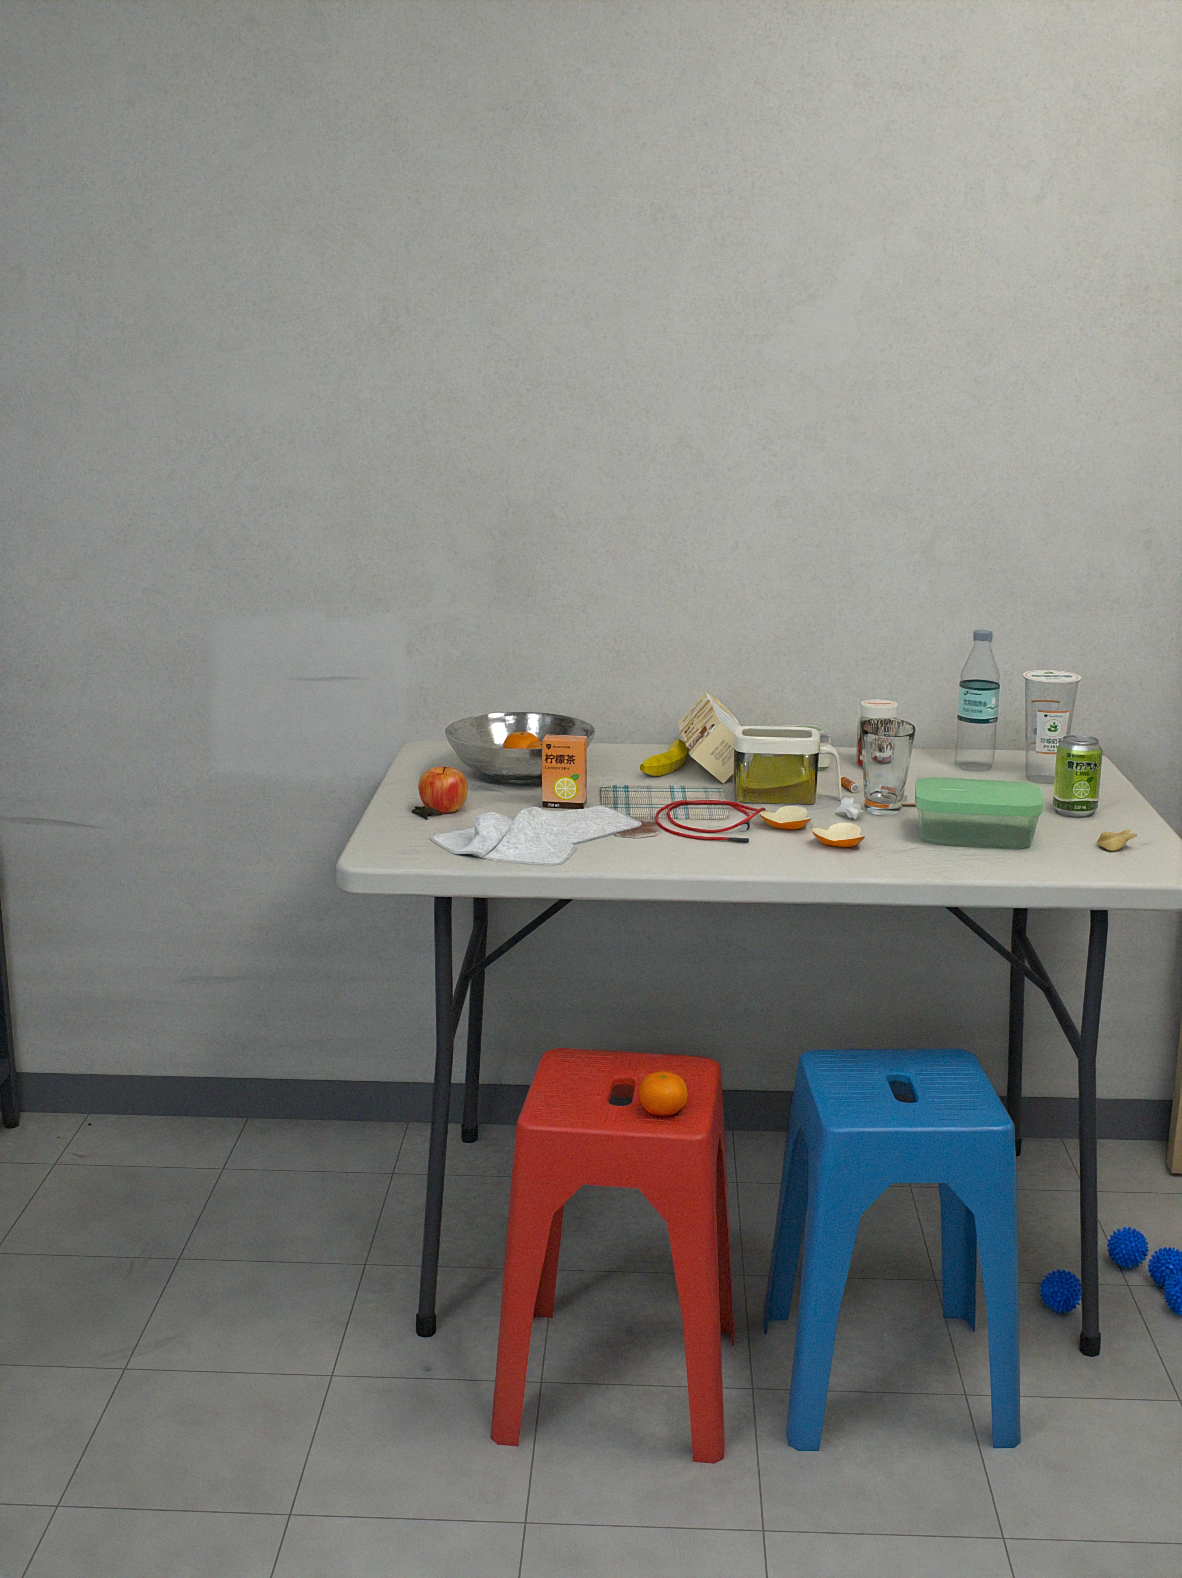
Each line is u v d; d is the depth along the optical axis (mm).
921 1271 2850
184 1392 2531
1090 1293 2611
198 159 2889
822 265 2893
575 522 3023
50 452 3028
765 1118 3305
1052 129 2822
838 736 3105
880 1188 2338
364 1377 2568
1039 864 2476
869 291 2901
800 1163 2623
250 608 3087
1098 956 2511
